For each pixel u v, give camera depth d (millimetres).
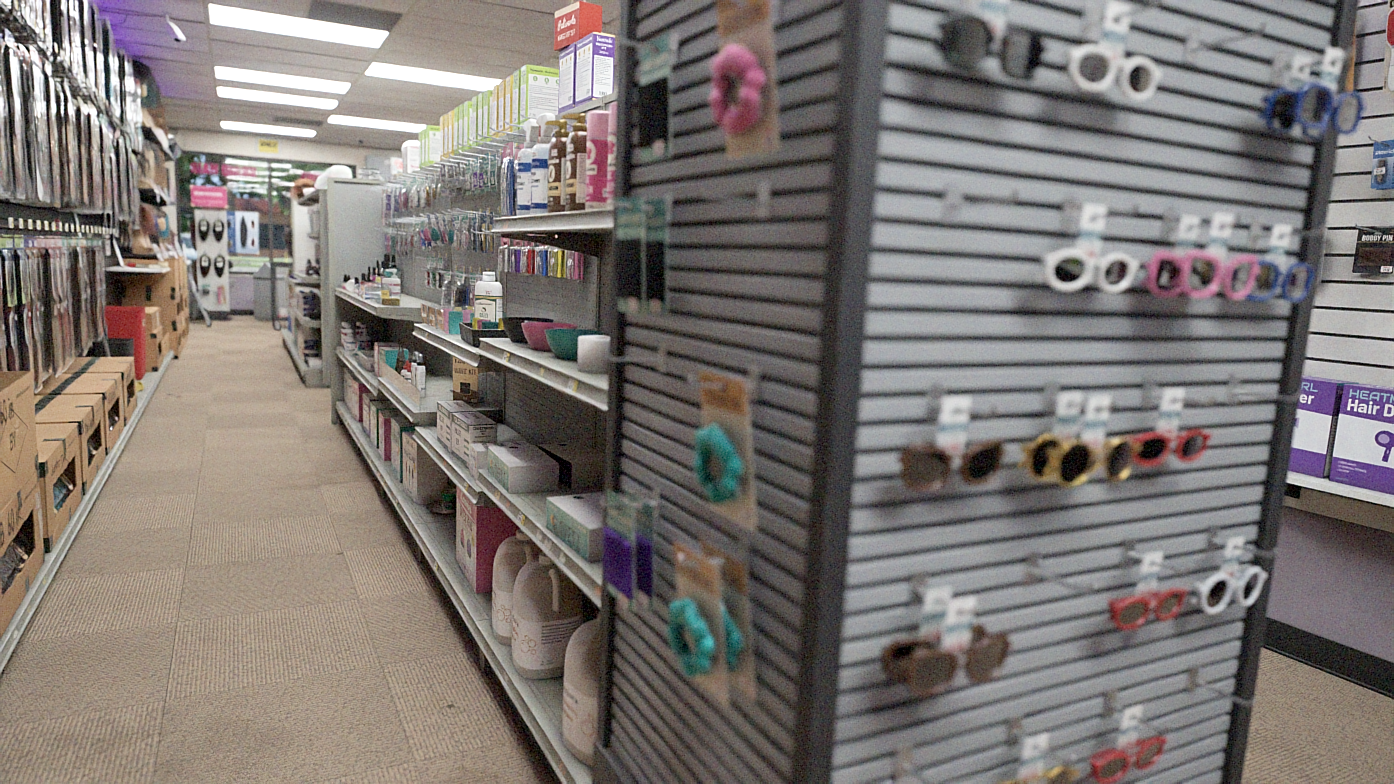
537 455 2160
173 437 4952
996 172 898
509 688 2026
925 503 920
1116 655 1108
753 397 975
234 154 13009
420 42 6767
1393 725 2293
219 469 4306
